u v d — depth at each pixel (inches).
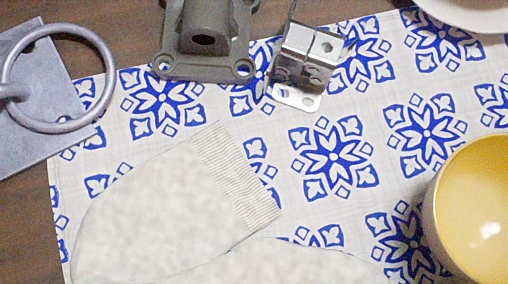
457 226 15.70
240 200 15.70
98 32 17.12
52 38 17.02
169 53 16.49
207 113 16.56
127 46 17.04
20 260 15.37
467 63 17.26
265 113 16.61
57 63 16.53
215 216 15.57
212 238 15.42
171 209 15.58
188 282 14.22
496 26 16.77
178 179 15.79
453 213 15.76
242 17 16.89
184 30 15.35
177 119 16.48
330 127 16.58
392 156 16.44
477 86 17.08
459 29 17.53
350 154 16.40
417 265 15.68
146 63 16.93
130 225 15.40
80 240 15.19
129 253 15.24
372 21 17.49
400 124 16.69
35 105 16.20
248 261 14.81
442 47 17.37
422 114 16.80
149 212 15.53
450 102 16.93
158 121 16.45
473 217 15.79
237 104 16.66
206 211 15.60
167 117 16.49
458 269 13.13
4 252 15.41
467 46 17.40
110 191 15.64
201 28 15.15
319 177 16.19
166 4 16.95
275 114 16.61
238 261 14.71
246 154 16.30
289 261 15.29
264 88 16.07
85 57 16.90
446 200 15.74
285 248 15.35
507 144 14.30
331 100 16.79
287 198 16.01
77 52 16.93
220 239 15.42
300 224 15.84
